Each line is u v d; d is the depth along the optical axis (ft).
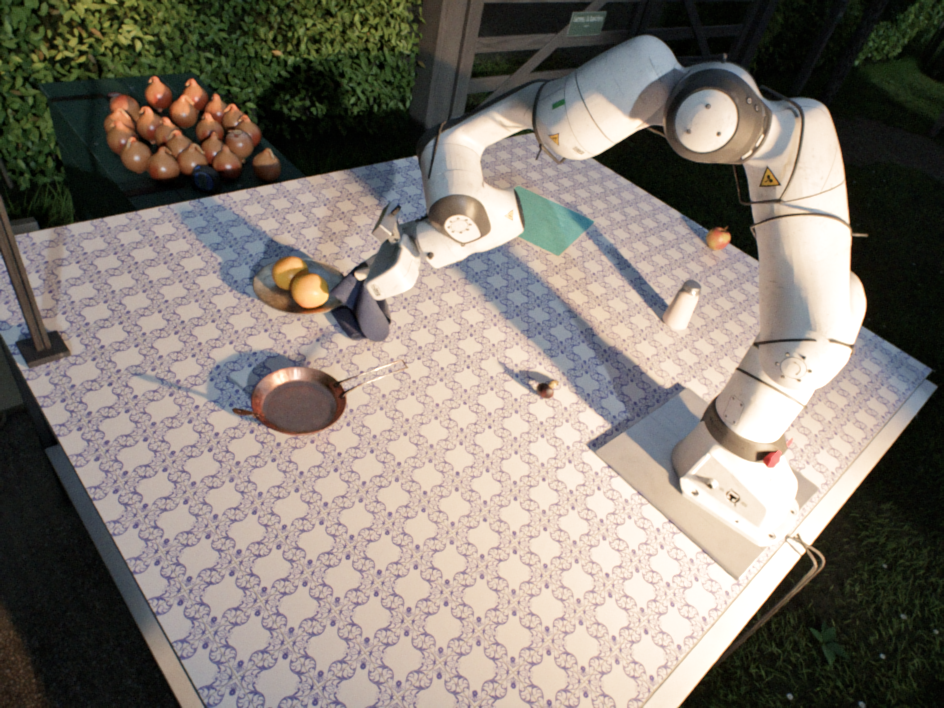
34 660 4.477
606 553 3.157
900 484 7.643
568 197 5.867
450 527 3.084
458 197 3.139
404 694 2.496
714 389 4.264
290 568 2.773
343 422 3.420
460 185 3.158
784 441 3.303
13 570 4.883
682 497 3.478
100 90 6.849
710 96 2.372
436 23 9.952
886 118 19.347
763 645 5.727
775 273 2.747
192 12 8.164
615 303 4.766
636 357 4.344
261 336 3.763
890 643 6.010
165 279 3.954
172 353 3.528
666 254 5.465
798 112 2.489
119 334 3.550
